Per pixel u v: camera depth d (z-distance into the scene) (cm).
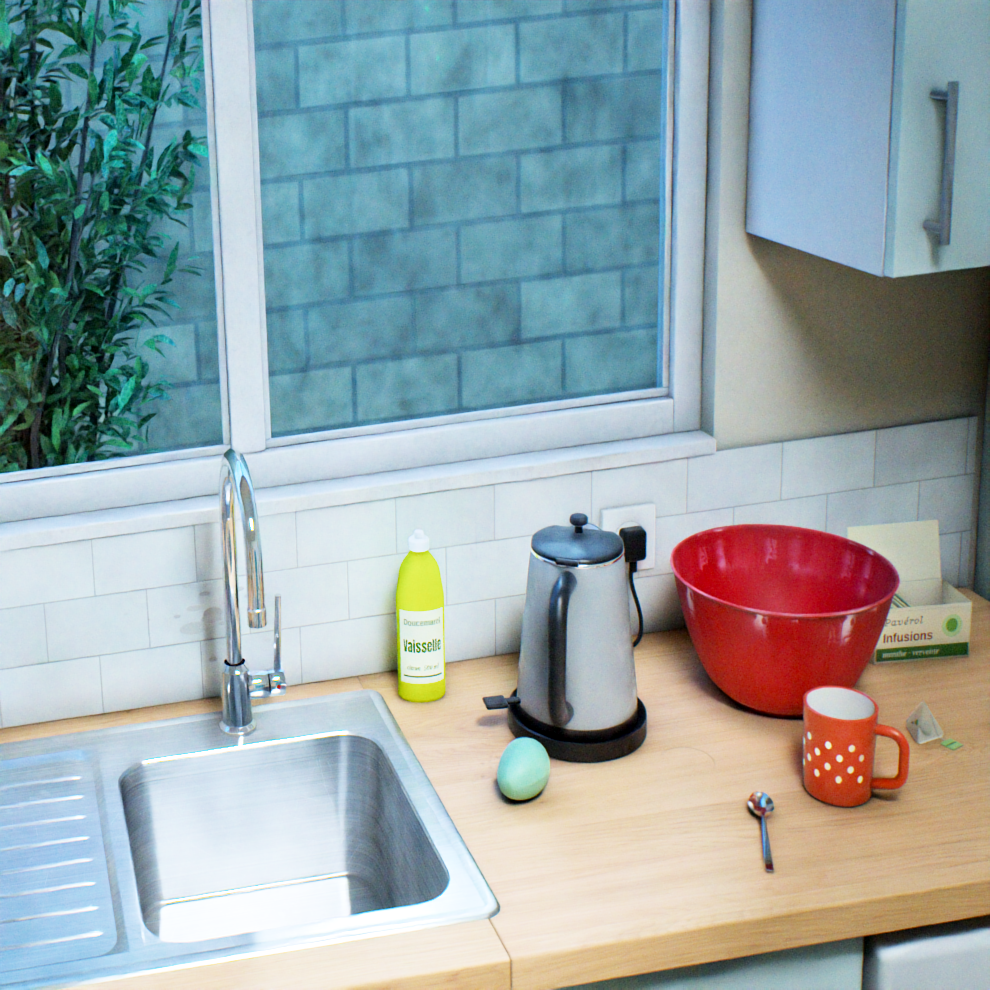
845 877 153.2
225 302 196.4
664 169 201.3
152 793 188.6
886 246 167.6
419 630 193.6
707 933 148.2
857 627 174.7
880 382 205.8
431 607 193.0
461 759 181.8
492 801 172.5
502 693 196.4
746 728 182.5
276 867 192.1
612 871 157.8
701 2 195.0
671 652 202.8
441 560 202.5
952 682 188.3
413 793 175.2
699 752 178.3
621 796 171.0
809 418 205.6
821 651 175.2
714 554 199.5
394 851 181.1
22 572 195.6
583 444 206.2
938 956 152.8
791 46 183.5
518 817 168.9
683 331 204.4
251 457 200.7
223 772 189.3
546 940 148.2
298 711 196.4
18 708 199.5
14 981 149.4
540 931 149.6
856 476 207.4
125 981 148.2
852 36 170.5
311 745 190.2
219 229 195.2
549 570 178.4
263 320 198.4
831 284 201.8
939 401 207.5
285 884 192.2
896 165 164.5
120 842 171.2
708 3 195.2
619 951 147.4
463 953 147.5
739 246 199.1
